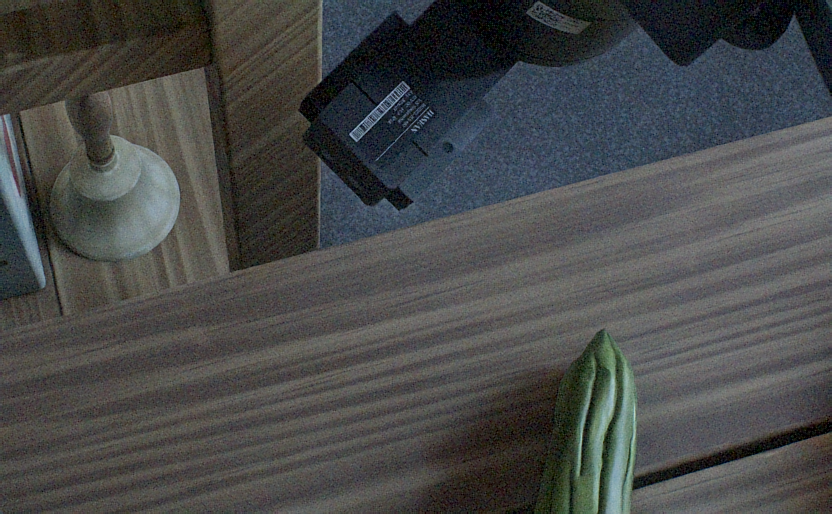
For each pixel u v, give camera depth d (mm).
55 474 613
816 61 297
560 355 638
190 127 1022
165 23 618
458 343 640
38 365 632
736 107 1661
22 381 629
